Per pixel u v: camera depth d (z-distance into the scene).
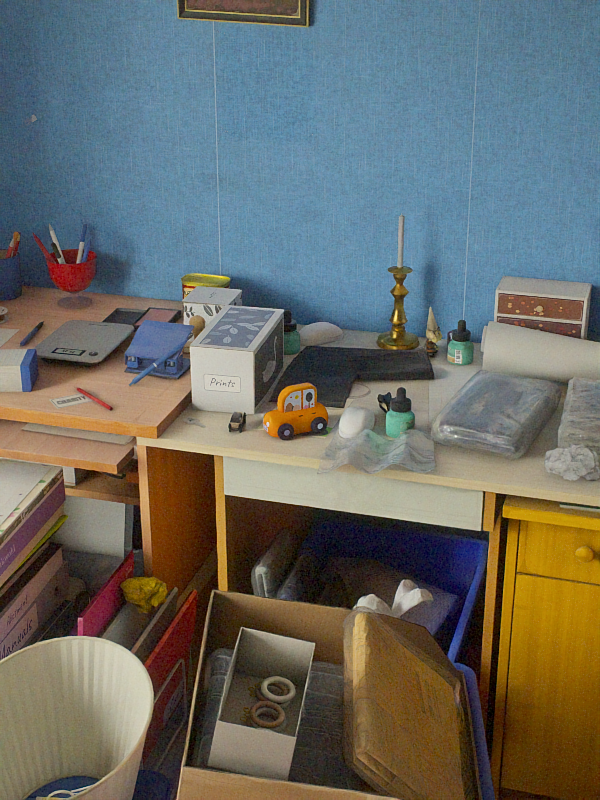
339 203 2.651
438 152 2.549
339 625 2.107
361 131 2.578
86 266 2.747
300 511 2.828
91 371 2.468
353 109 2.565
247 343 2.321
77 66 2.701
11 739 2.027
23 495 2.301
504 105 2.476
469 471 2.136
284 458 2.197
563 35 2.394
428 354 2.593
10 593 2.300
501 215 2.562
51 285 2.928
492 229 2.578
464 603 2.804
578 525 2.107
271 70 2.582
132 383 2.400
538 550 2.209
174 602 2.412
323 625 2.108
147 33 2.628
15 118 2.790
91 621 2.228
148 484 2.358
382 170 2.597
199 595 2.705
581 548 2.157
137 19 2.622
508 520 2.204
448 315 2.677
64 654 2.073
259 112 2.624
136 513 3.110
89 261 2.748
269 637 1.867
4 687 2.018
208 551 2.728
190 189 2.735
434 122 2.528
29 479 2.357
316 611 2.097
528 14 2.398
